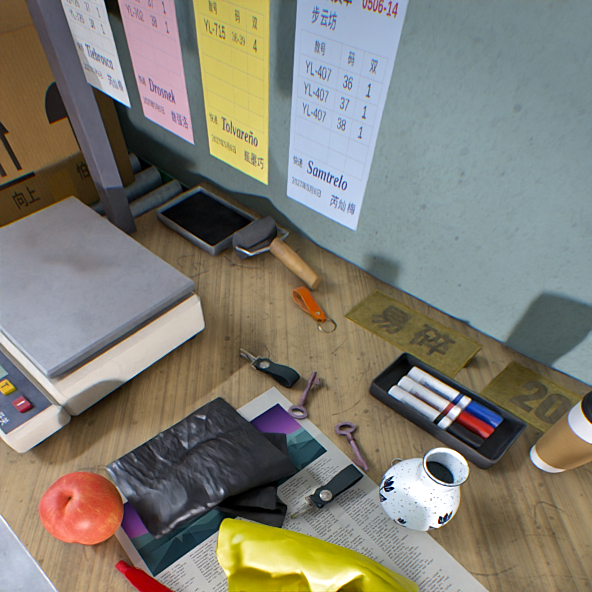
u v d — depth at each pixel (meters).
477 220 0.467
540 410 0.482
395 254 0.567
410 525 0.376
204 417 0.477
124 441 0.475
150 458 0.459
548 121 0.381
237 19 0.316
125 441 0.475
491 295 0.510
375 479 0.442
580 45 0.341
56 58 0.487
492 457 0.447
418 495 0.355
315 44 0.286
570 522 0.413
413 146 0.467
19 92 0.579
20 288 0.476
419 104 0.440
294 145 0.343
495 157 0.422
